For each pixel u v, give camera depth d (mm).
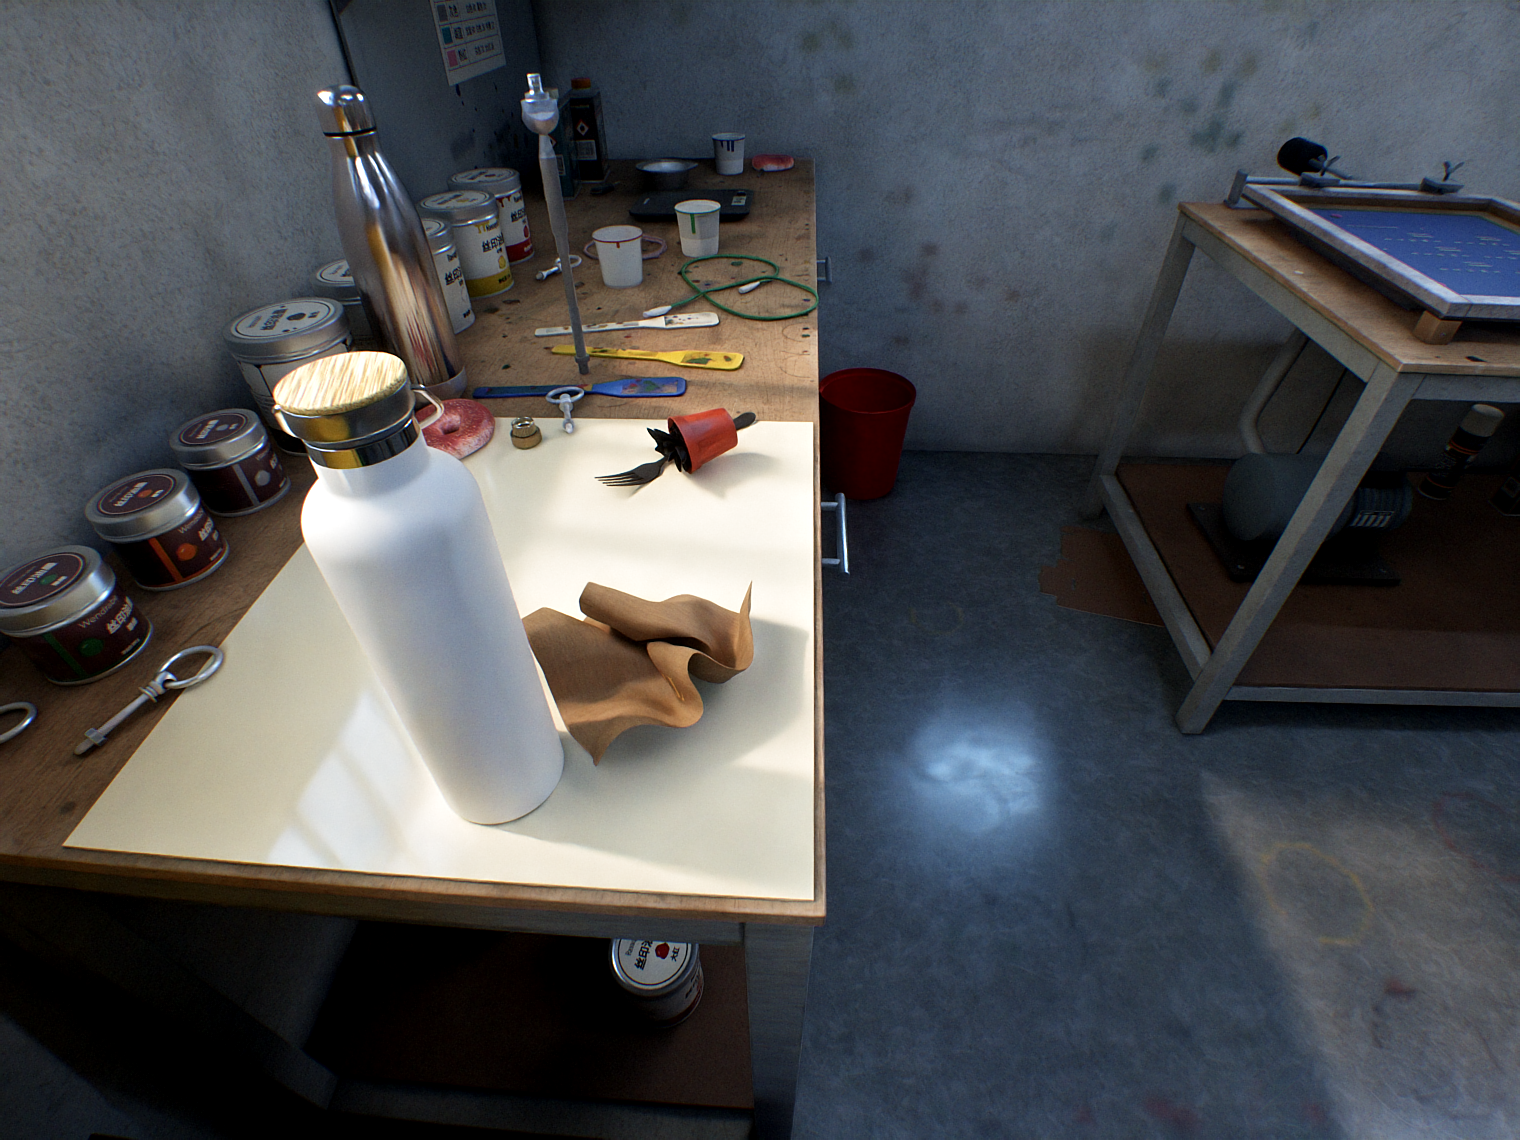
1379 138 1603
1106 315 1925
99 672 500
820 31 1554
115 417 634
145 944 603
